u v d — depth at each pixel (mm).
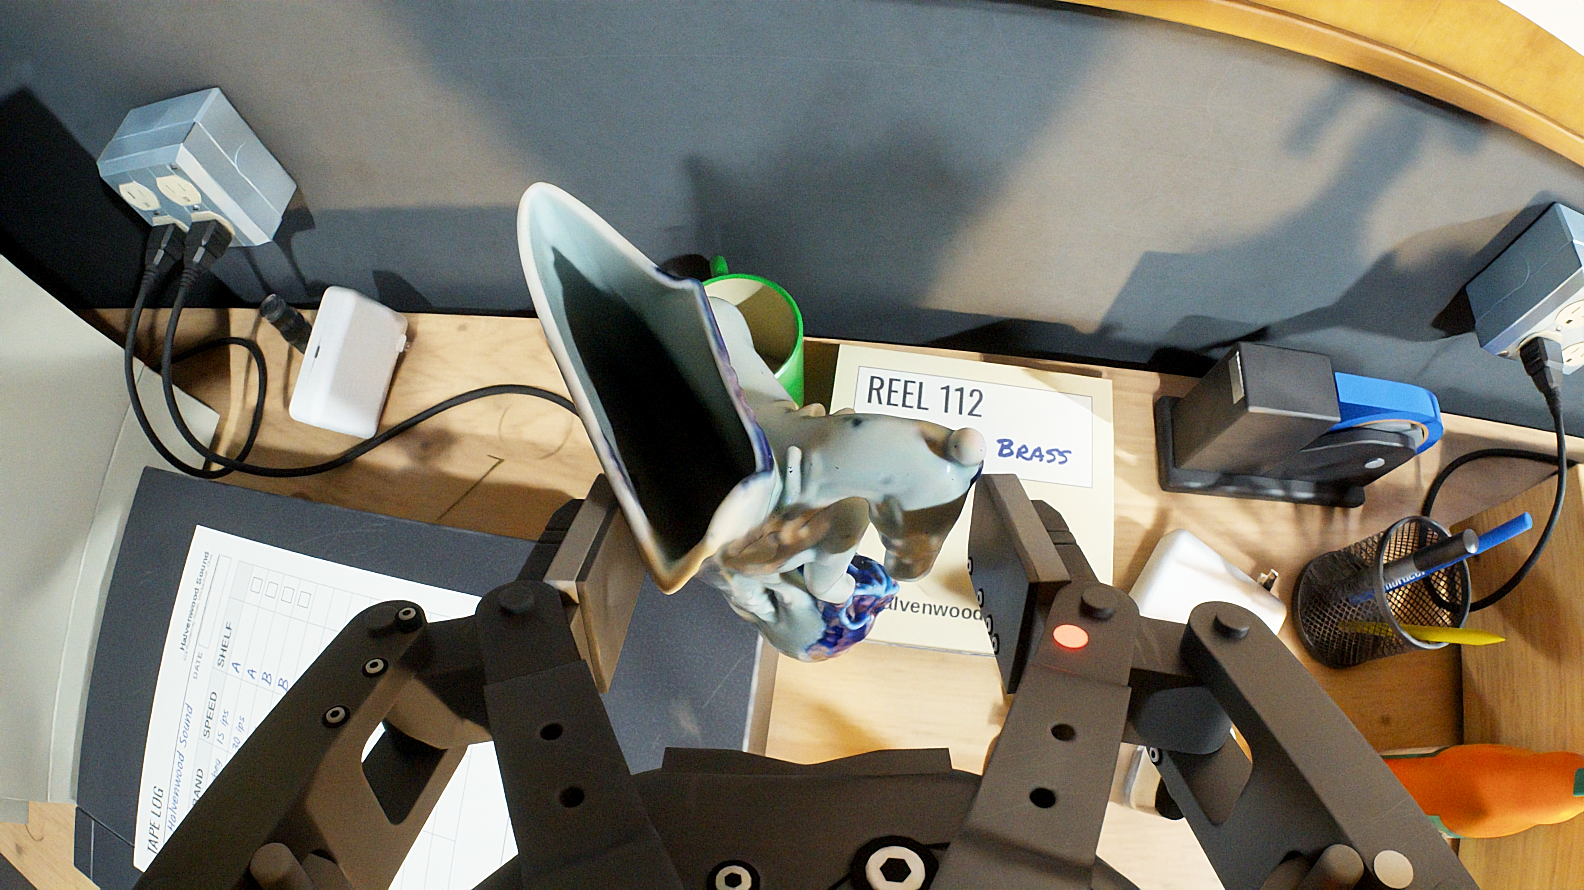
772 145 373
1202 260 409
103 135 354
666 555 119
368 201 439
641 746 310
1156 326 485
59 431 334
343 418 460
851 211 417
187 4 267
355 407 470
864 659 438
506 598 93
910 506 124
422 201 437
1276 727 71
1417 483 463
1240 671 80
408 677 85
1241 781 86
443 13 295
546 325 129
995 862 52
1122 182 361
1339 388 368
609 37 310
